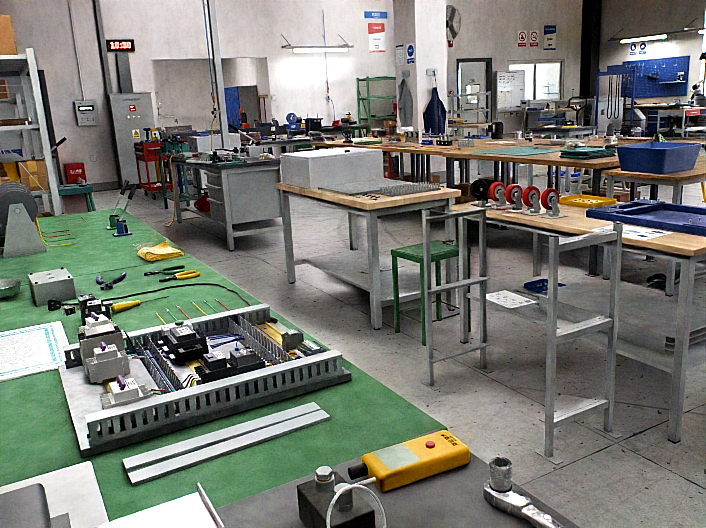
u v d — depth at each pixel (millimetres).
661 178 4085
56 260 2677
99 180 11616
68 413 1298
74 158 11341
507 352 3466
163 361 1403
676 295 4227
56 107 11045
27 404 1349
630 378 3078
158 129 10076
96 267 2515
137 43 11482
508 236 6207
